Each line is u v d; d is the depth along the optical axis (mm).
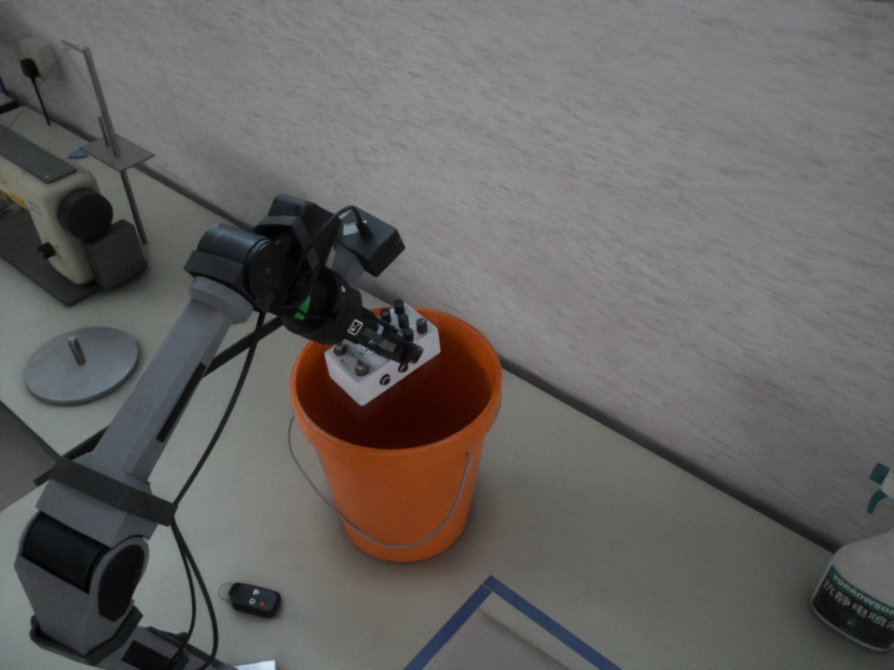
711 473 1270
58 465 662
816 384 1059
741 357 1115
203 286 697
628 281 1178
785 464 1162
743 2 870
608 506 1205
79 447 1329
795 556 1140
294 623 1072
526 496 1220
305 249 760
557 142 1132
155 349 1496
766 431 1154
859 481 1093
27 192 1501
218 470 1261
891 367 977
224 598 1100
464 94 1199
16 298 1609
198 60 1614
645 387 1267
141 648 734
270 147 1606
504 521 1187
